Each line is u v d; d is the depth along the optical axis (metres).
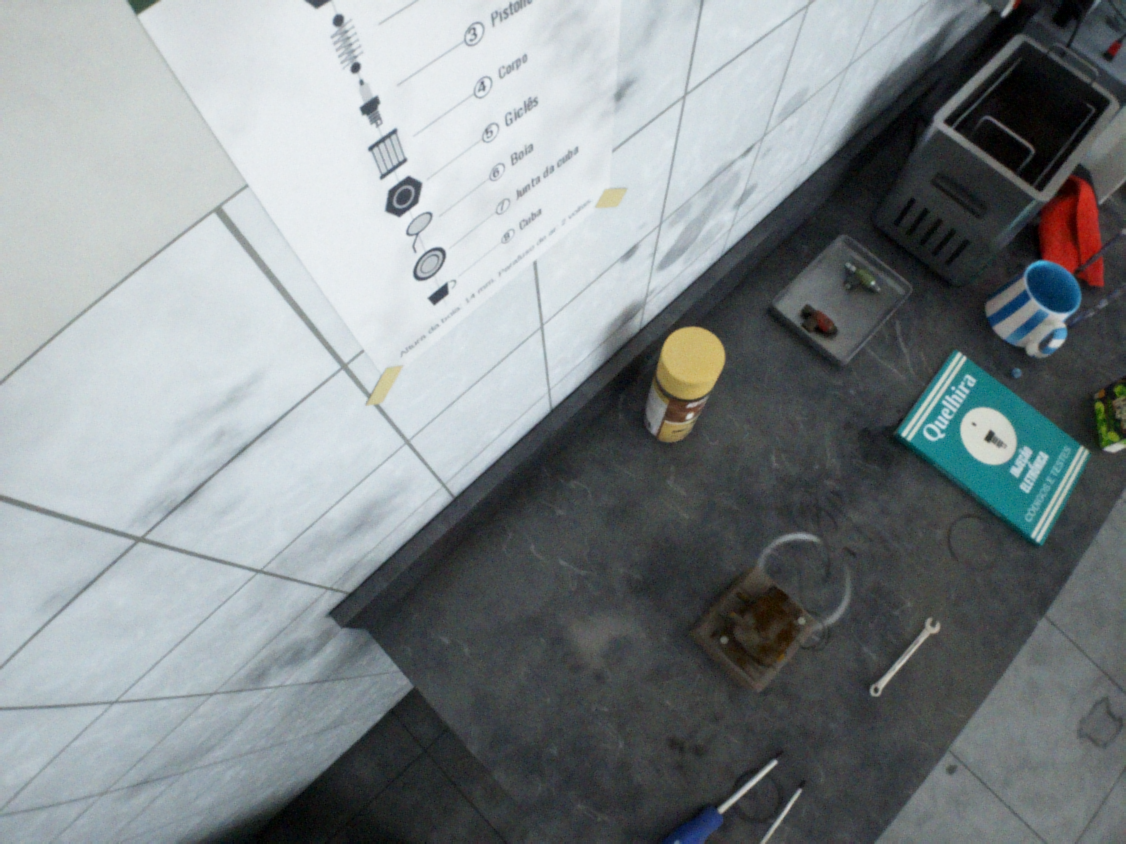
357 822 1.451
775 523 0.788
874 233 0.932
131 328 0.245
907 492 0.797
